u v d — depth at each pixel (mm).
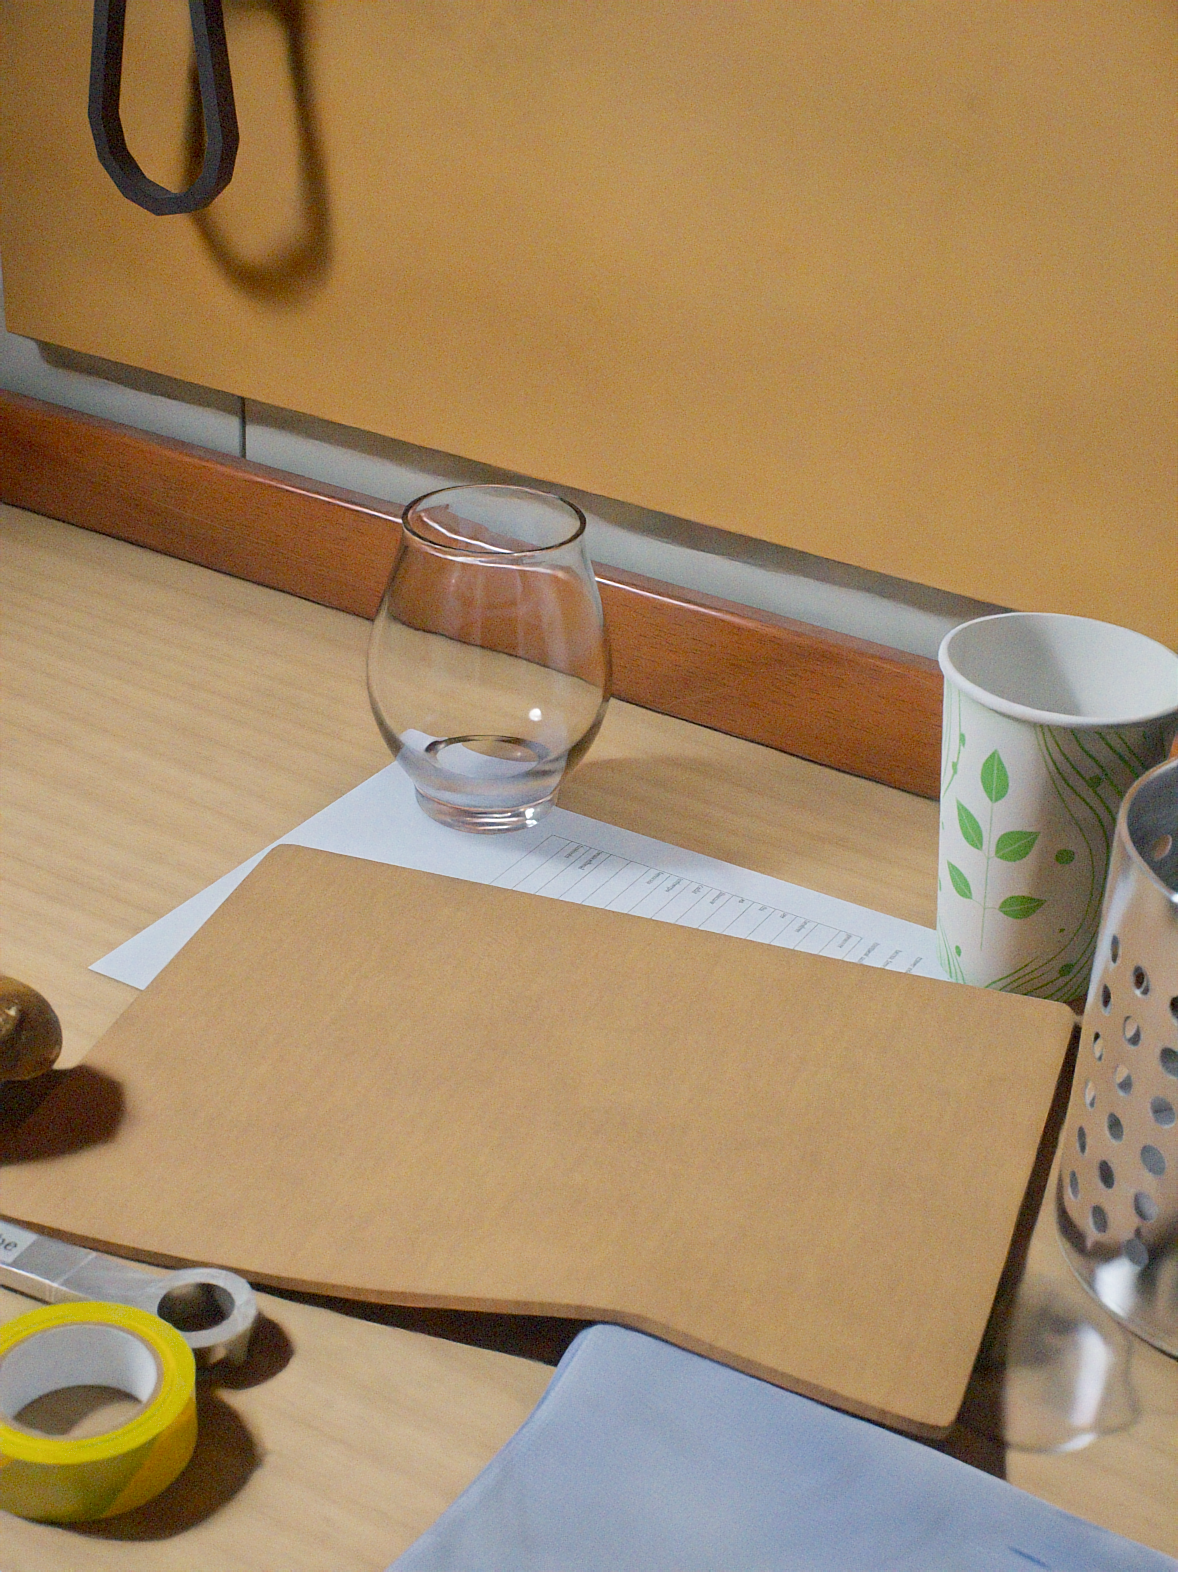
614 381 921
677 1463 594
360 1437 608
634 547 964
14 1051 689
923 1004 782
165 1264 659
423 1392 623
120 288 1039
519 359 941
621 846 872
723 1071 745
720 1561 570
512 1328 646
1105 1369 642
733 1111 727
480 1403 620
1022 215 808
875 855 876
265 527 1041
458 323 950
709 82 851
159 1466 584
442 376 964
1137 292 797
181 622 1023
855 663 906
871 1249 671
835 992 786
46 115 1024
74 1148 698
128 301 1039
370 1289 640
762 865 866
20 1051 690
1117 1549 570
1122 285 798
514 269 926
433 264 945
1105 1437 619
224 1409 614
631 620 955
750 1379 611
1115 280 799
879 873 865
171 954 797
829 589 922
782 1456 590
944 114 809
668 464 922
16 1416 609
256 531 1045
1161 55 763
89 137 1015
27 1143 699
